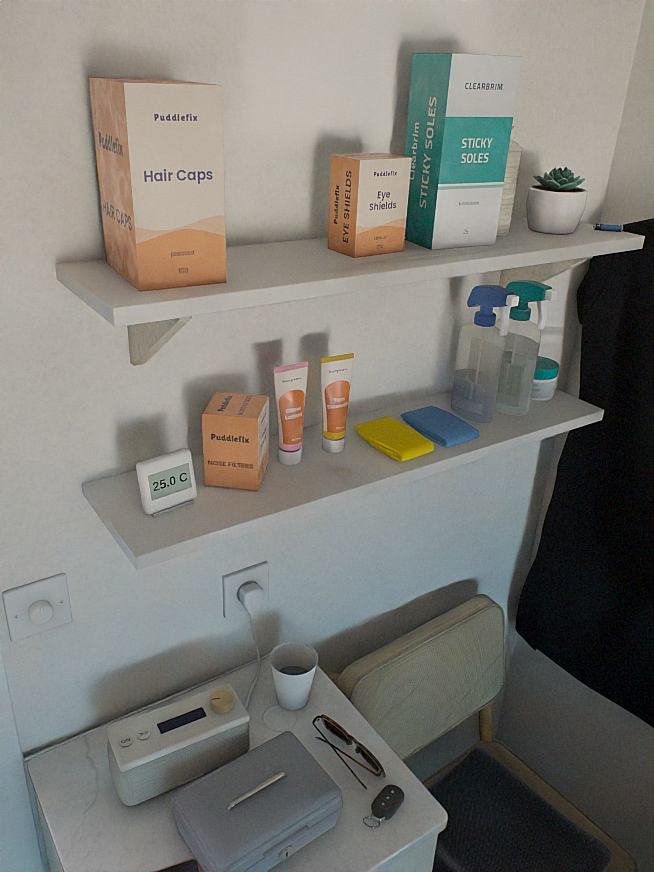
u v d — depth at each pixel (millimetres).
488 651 1553
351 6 961
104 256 911
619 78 1283
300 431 1068
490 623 1539
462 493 1504
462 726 1890
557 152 1270
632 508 1413
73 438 983
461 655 1497
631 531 1428
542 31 1149
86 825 1043
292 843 994
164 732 1072
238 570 1243
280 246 1010
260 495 1004
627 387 1371
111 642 1155
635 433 1368
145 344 918
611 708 1648
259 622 1322
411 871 1105
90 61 818
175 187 764
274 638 1361
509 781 1551
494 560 1668
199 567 1193
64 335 922
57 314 907
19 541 999
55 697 1137
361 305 1165
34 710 1124
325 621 1423
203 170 771
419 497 1433
